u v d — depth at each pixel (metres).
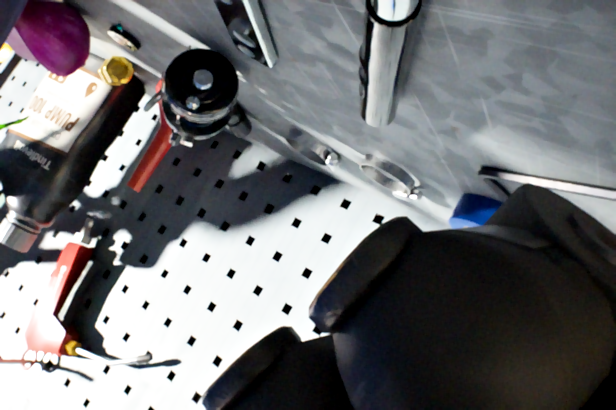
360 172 0.493
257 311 0.552
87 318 0.645
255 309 0.554
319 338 0.051
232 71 0.391
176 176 0.676
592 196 0.265
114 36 0.494
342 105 0.356
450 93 0.260
